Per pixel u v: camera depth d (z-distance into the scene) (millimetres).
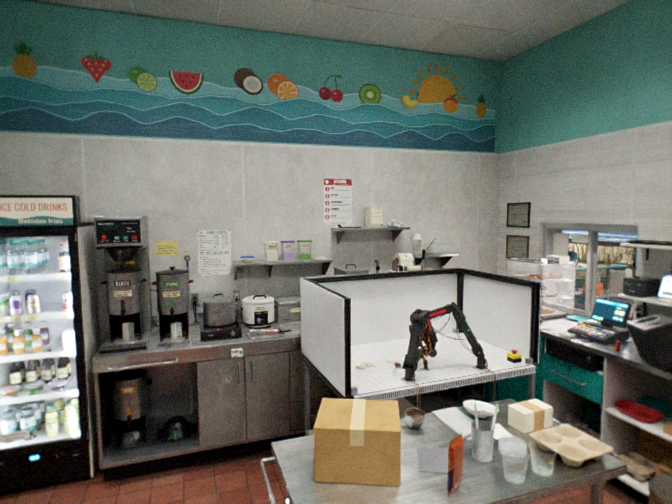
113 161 3398
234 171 3707
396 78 4132
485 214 4592
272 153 3802
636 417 2704
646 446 2926
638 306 3191
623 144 3302
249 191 3762
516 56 4312
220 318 3276
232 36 3615
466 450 1700
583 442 1688
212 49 3572
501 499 1412
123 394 3104
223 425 3151
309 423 3212
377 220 3974
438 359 2999
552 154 3939
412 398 3022
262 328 3531
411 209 4297
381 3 3226
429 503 1393
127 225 2976
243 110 3690
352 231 4108
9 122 3155
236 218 3743
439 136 4334
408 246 4318
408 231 4305
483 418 1961
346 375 2401
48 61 3205
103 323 3465
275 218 3855
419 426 1865
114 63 3346
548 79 3949
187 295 3260
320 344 2761
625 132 3280
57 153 3270
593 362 2894
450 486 1415
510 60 4392
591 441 1686
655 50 3054
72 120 3284
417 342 2618
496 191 4615
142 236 3017
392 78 4119
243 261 3606
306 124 3880
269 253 3663
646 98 3125
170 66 3478
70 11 3225
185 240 3620
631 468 2761
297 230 3930
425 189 4331
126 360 2894
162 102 3479
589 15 3456
